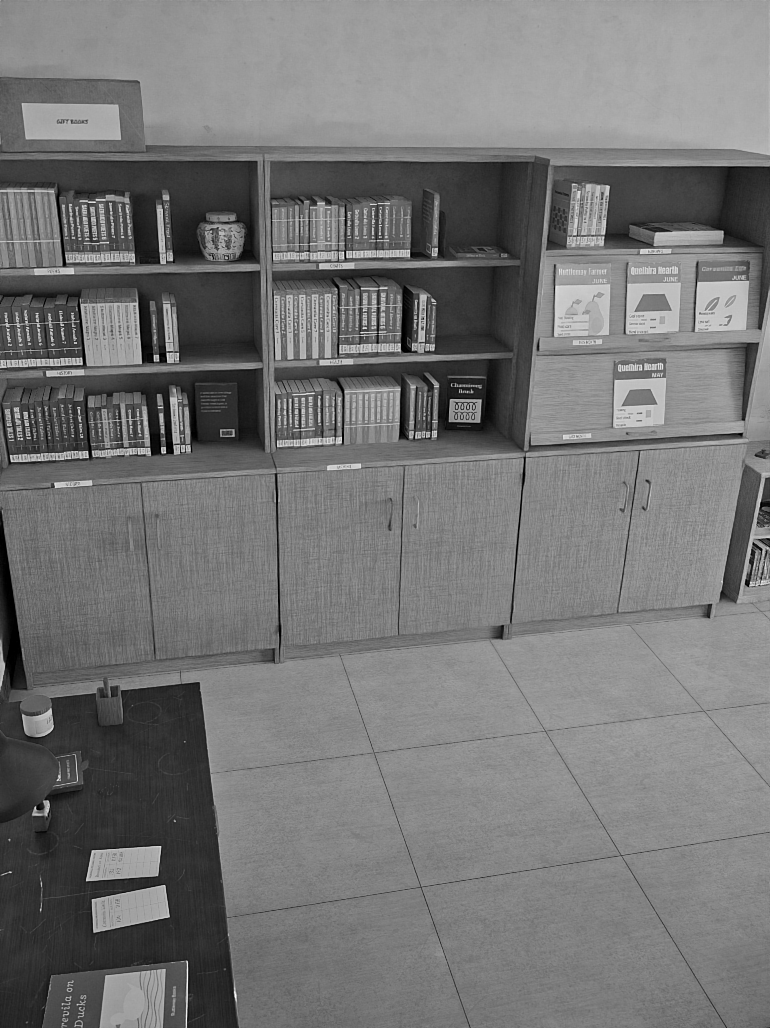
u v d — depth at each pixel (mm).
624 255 3509
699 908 2743
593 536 3850
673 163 3330
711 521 3948
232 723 3445
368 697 3604
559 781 3211
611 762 3304
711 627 4110
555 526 3793
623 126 3673
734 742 3417
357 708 3542
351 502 3558
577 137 3651
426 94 3472
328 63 3361
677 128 3722
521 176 3430
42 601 3444
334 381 3686
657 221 3828
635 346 3573
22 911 1718
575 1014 2429
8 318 3211
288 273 3591
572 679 3741
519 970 2542
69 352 3295
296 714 3501
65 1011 1519
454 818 3043
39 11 3113
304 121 3418
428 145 3543
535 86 3544
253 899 2733
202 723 2209
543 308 3485
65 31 3151
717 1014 2438
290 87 3364
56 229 3132
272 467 3446
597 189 3454
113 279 3464
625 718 3527
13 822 1914
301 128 3425
